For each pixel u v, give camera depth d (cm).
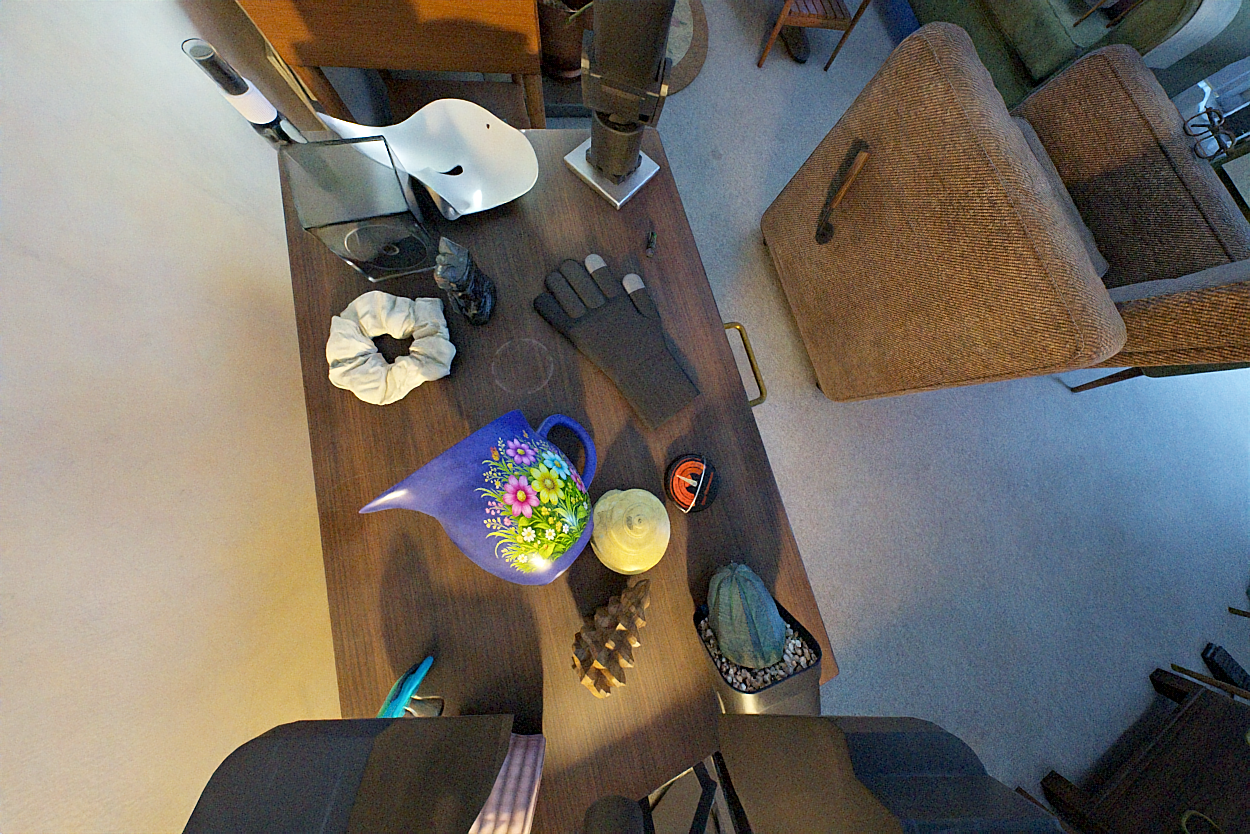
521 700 24.7
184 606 21.5
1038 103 83.0
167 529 21.6
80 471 18.5
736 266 107.8
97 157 22.7
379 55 42.0
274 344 33.3
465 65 45.5
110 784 16.9
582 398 30.8
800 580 31.8
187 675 20.8
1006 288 52.7
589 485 27.0
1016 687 97.2
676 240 37.3
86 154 22.2
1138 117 70.8
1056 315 48.9
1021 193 50.5
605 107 26.7
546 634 26.0
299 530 31.0
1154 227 71.5
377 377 25.6
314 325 27.0
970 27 129.1
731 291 105.1
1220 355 44.4
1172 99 141.8
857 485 99.9
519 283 31.9
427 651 24.0
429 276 30.0
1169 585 121.6
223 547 24.5
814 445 99.5
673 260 36.6
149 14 28.8
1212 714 96.2
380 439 26.3
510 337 30.5
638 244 36.0
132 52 26.7
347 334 25.6
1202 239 67.1
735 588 24.1
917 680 90.5
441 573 25.3
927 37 56.1
